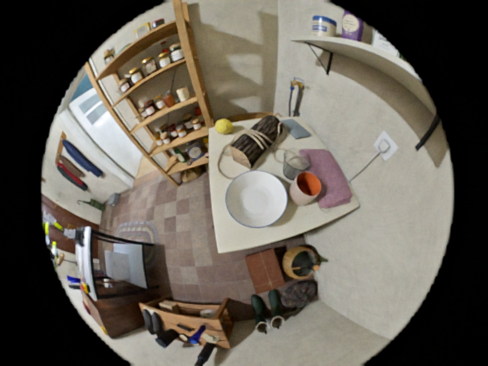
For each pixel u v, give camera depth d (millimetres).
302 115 650
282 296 759
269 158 428
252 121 550
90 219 882
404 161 121
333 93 322
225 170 414
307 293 677
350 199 334
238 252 1040
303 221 319
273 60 545
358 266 355
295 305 629
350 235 450
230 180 394
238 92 819
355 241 408
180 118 894
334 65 205
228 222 333
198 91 522
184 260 1005
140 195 1399
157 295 743
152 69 281
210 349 241
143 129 799
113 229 1133
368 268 280
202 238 1111
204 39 288
